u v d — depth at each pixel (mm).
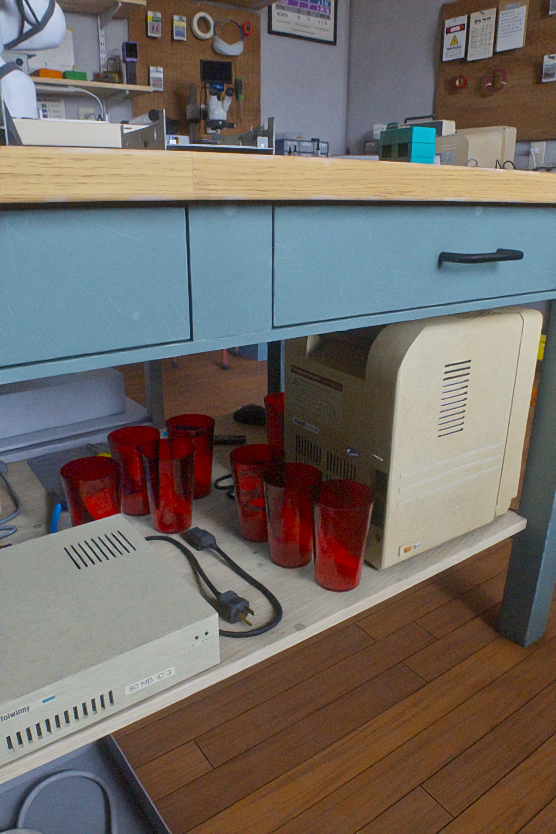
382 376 752
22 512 988
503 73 2546
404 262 590
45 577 699
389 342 750
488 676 968
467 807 753
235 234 474
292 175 454
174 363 2706
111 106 2632
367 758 824
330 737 858
